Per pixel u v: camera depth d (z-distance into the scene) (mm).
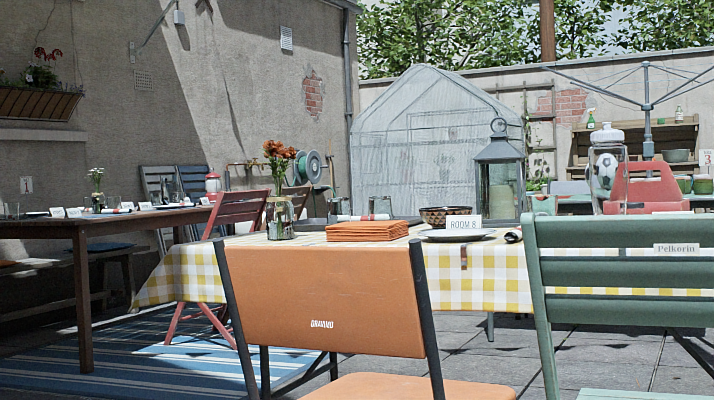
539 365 3489
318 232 2237
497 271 1628
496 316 4666
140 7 5995
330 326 1284
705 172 8050
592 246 1137
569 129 8611
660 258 1116
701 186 3607
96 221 3710
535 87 8746
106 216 3792
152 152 6081
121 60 5787
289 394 3206
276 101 7829
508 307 1610
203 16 6738
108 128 5645
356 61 9614
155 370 3692
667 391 3010
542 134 8739
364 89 9633
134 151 5892
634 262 1128
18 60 4924
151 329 4709
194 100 6591
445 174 6472
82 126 5412
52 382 3549
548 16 10418
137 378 3556
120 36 5784
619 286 1157
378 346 1257
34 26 5048
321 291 1275
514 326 4354
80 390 3386
